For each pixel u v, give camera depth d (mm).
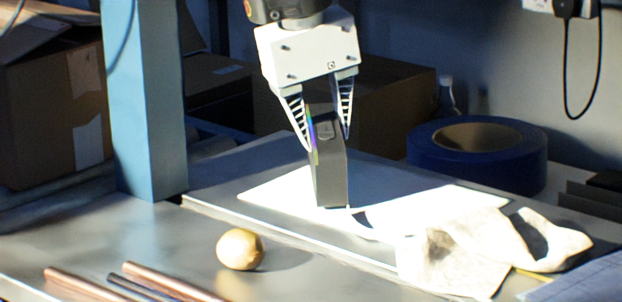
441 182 1782
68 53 1822
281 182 1802
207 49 4453
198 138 2036
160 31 1706
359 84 3466
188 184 1794
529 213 1612
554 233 1572
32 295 1537
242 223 1713
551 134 3613
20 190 1809
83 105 1859
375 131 3454
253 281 1534
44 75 1801
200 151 1944
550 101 3587
